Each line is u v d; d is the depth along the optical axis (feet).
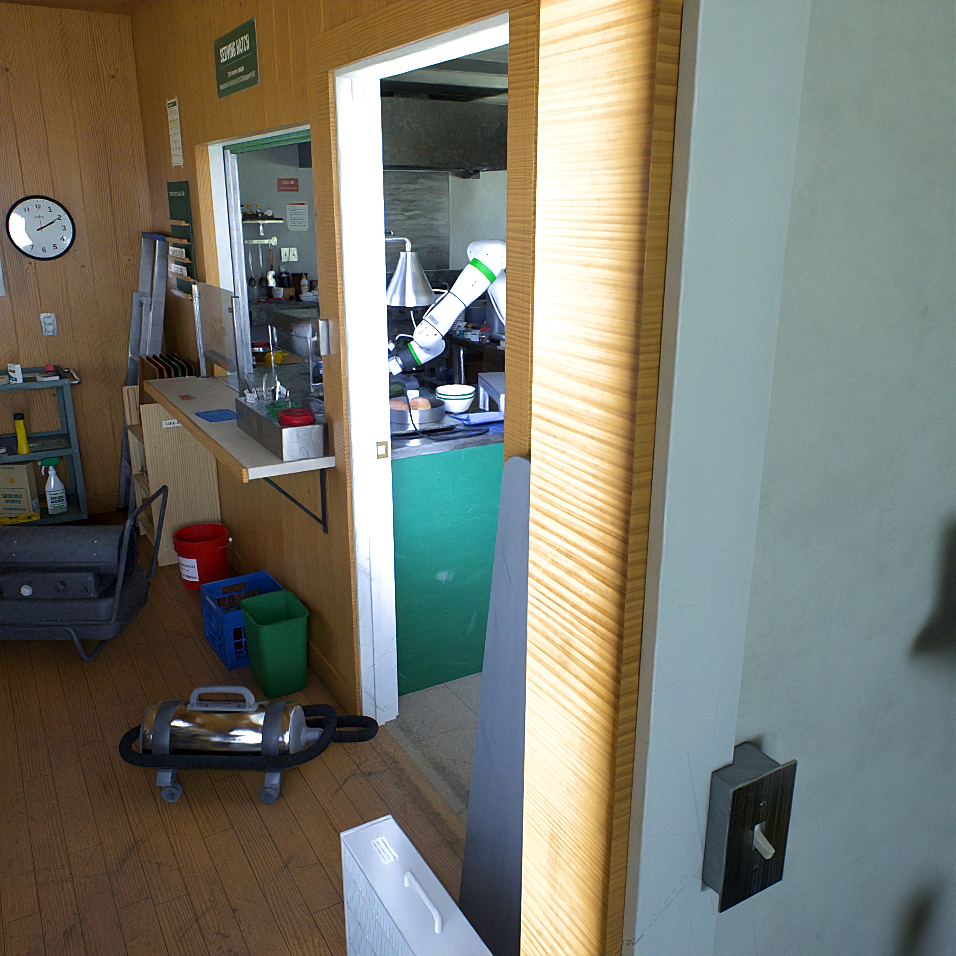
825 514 2.244
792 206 1.899
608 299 1.847
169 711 8.374
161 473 13.446
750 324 1.853
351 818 8.176
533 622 2.315
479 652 10.637
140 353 14.608
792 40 1.708
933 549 2.550
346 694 9.795
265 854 7.723
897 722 2.704
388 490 8.949
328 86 7.652
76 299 15.082
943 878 3.162
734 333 1.836
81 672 10.704
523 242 5.401
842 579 2.357
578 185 1.877
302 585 10.775
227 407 11.168
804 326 2.018
